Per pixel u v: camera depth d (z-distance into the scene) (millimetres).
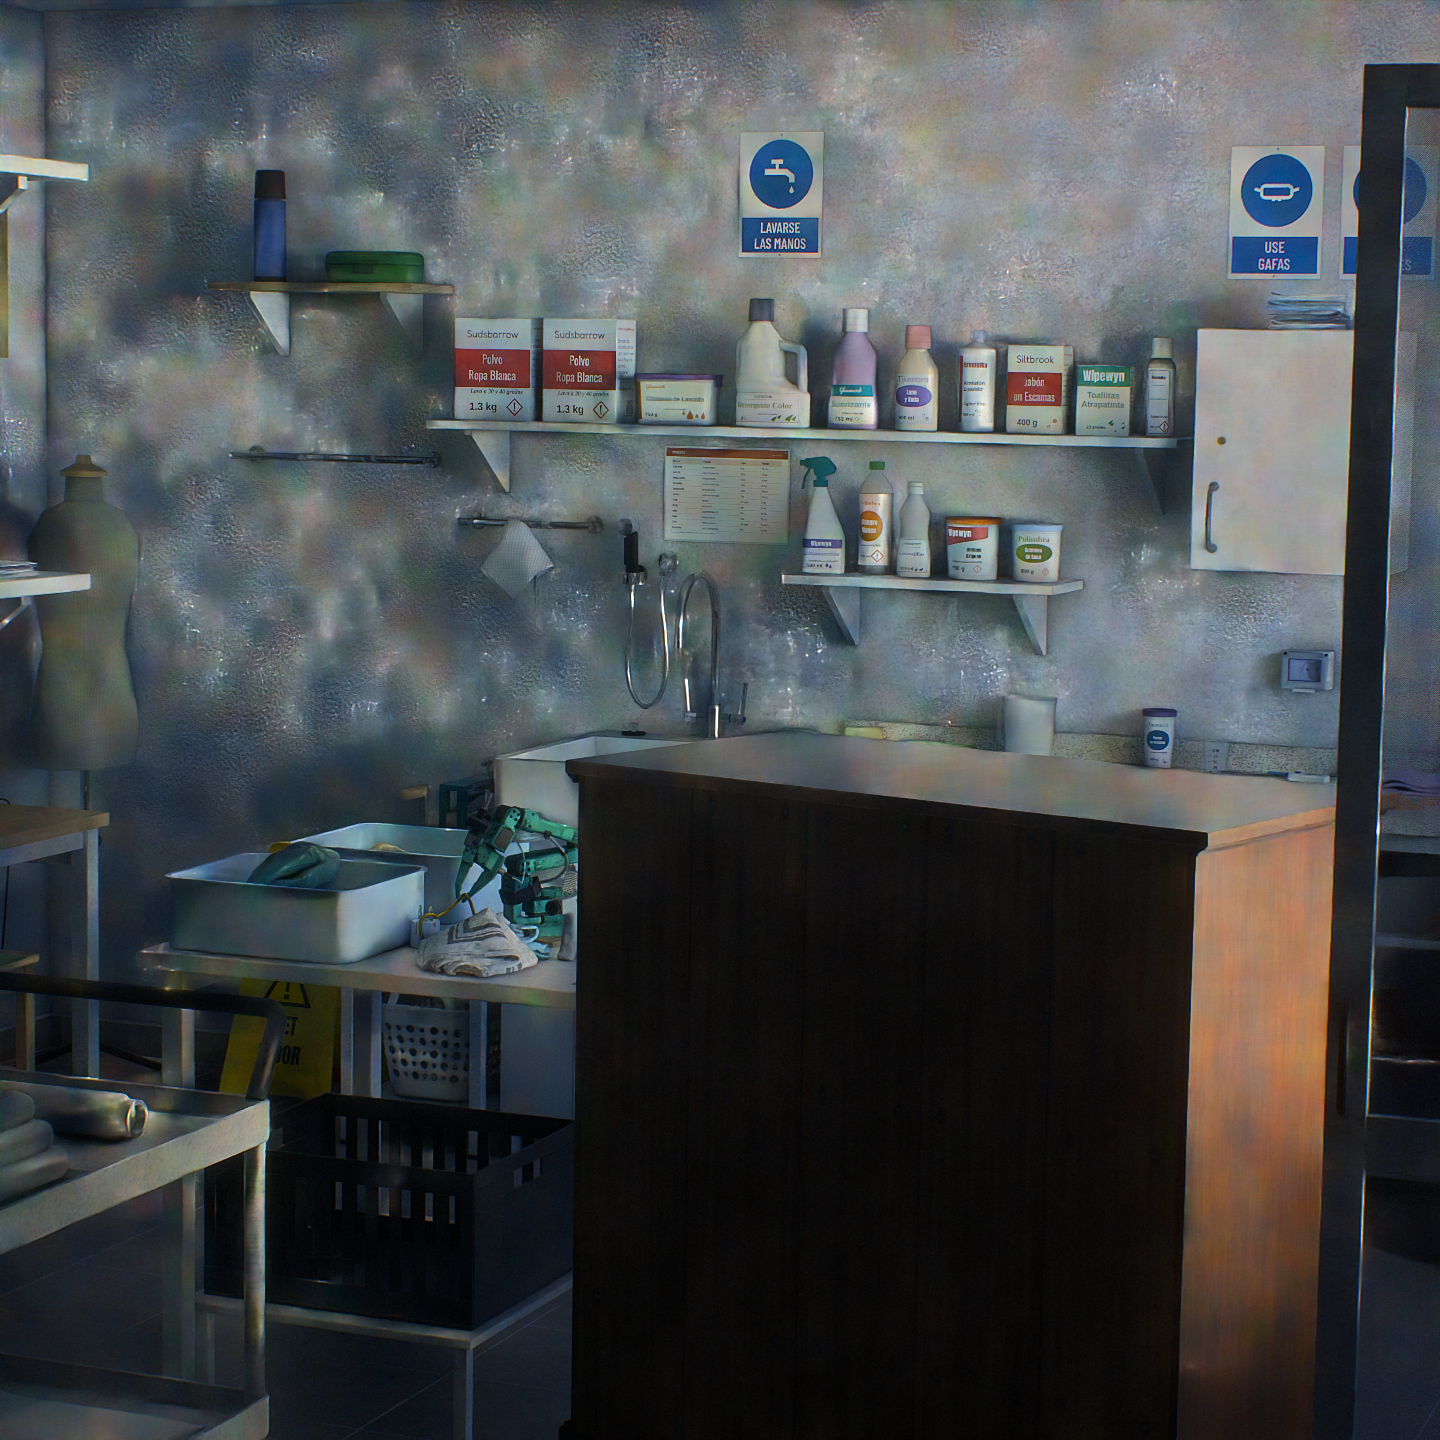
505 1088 7229
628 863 4253
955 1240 3988
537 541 7616
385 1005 7365
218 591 8057
